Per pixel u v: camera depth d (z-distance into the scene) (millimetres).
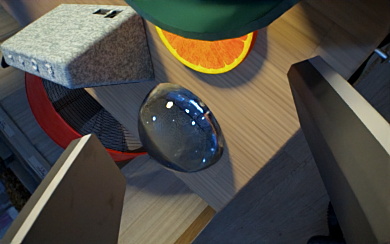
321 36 152
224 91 213
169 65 234
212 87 218
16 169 1333
